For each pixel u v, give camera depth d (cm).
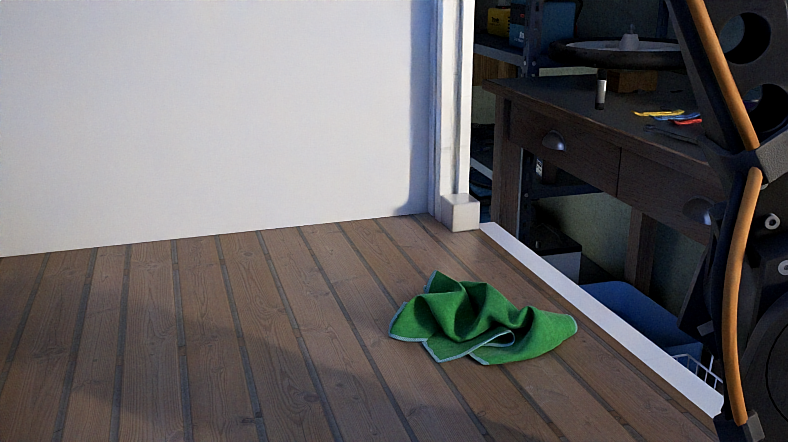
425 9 87.0
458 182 91.1
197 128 83.6
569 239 251.3
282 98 85.4
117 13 77.5
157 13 78.6
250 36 82.1
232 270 78.1
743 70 26.9
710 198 128.5
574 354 61.1
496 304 61.9
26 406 54.4
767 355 27.6
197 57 81.2
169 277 76.4
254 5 81.2
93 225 83.7
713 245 33.8
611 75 188.4
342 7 84.1
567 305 69.8
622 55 171.7
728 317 26.5
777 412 28.3
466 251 82.8
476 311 67.6
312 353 61.5
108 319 67.5
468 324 65.3
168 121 82.5
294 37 83.6
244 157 86.3
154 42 79.4
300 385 56.9
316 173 89.5
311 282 75.1
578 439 50.3
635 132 144.1
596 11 260.4
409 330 63.7
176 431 51.4
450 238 86.7
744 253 29.3
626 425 51.8
